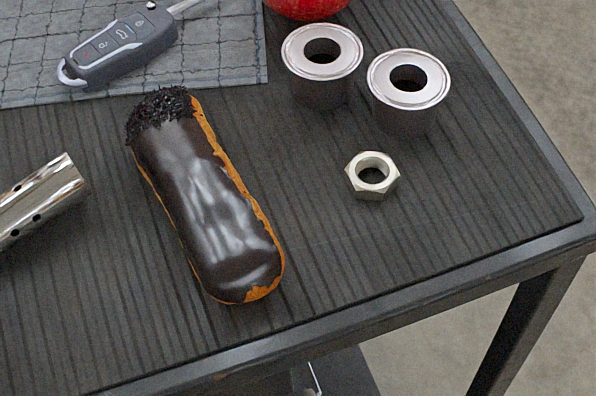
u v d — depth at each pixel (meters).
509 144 0.475
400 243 0.438
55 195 0.425
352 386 1.249
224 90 0.503
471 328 1.472
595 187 1.645
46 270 0.432
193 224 0.408
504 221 0.445
